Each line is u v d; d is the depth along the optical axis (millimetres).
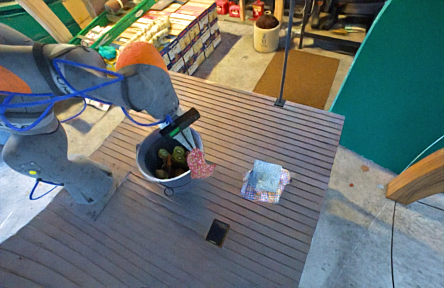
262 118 1392
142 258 1007
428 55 1562
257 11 3500
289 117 1371
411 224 1729
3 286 1032
